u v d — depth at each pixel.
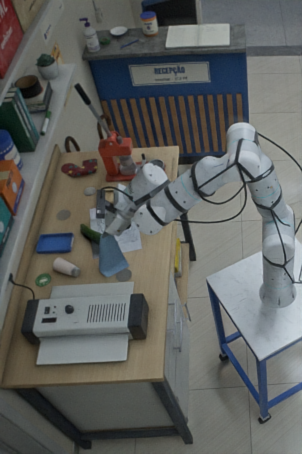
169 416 2.239
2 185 1.433
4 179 1.448
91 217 2.166
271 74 4.434
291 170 3.690
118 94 3.109
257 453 2.472
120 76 3.005
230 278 2.137
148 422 2.283
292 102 4.192
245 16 5.080
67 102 2.545
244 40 2.912
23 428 1.838
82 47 2.798
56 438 2.173
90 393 1.951
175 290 2.253
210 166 1.478
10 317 1.802
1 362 1.705
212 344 2.823
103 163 2.374
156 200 1.571
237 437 2.516
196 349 2.800
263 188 1.619
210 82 3.122
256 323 2.013
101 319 1.747
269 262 1.828
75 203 2.212
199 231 3.307
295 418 2.591
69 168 2.338
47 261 2.015
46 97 1.815
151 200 1.586
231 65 3.038
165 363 1.898
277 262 1.811
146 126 3.330
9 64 1.454
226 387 2.676
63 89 1.909
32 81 1.814
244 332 1.987
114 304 1.786
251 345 1.954
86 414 2.138
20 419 1.821
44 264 2.006
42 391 1.900
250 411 2.602
